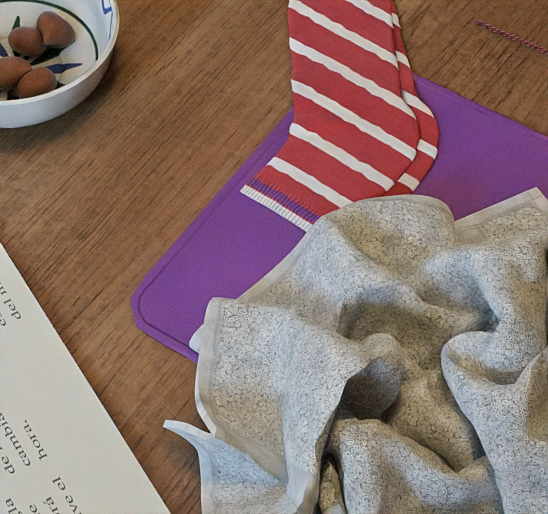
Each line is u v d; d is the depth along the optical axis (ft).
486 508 2.822
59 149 3.343
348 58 3.495
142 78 3.472
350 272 2.946
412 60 3.525
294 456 2.673
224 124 3.397
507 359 2.826
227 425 2.847
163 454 2.908
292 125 3.384
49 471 2.862
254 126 3.395
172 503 2.848
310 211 3.233
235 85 3.466
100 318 3.086
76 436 2.907
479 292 2.981
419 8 3.624
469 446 2.824
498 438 2.718
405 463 2.700
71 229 3.216
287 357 2.909
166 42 3.539
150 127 3.386
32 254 3.175
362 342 2.951
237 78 3.479
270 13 3.603
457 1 3.641
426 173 3.316
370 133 3.364
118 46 3.528
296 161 3.314
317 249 3.070
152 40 3.542
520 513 2.744
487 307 3.001
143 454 2.907
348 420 2.708
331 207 3.241
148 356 3.036
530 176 3.323
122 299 3.114
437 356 2.975
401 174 3.303
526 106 3.450
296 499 2.617
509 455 2.716
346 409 2.791
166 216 3.242
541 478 2.728
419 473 2.708
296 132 3.368
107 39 3.395
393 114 3.399
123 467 2.870
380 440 2.686
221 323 2.967
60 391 2.964
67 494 2.834
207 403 2.872
